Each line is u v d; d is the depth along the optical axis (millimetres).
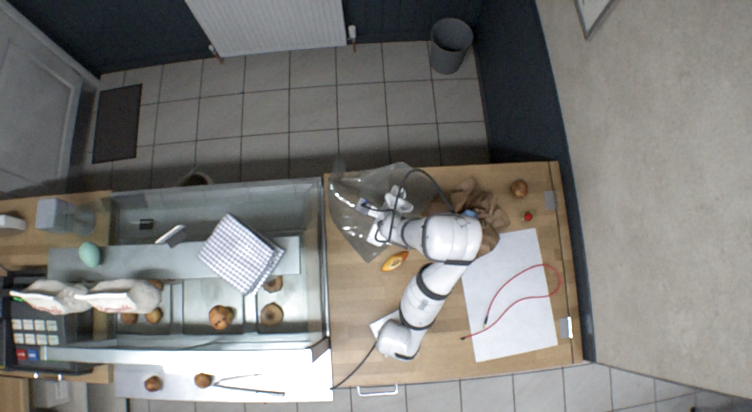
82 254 1035
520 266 1437
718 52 687
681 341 855
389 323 1087
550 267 1430
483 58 2444
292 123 2544
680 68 810
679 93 825
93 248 1053
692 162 807
